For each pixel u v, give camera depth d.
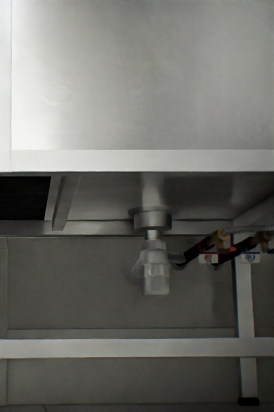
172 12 1.511
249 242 1.908
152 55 1.492
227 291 2.268
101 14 1.504
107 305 2.248
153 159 1.435
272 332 2.250
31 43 1.488
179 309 2.253
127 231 2.150
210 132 1.466
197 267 2.279
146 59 1.490
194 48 1.498
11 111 1.444
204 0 1.518
